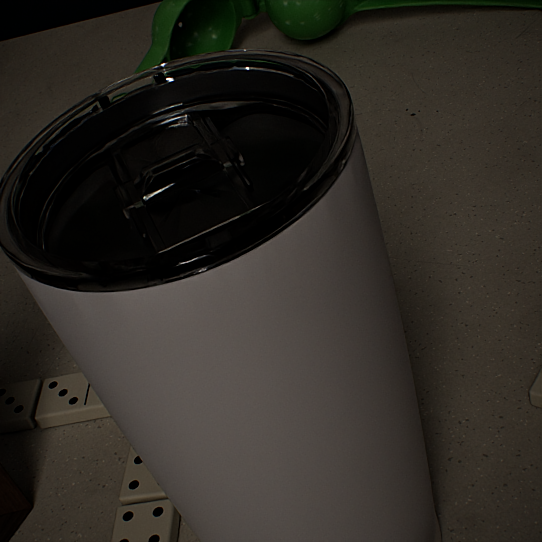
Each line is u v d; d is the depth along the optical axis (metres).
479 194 0.457
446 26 0.585
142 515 0.357
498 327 0.390
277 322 0.205
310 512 0.249
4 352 0.466
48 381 0.428
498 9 0.583
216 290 0.194
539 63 0.527
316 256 0.203
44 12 1.118
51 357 0.453
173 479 0.248
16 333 0.475
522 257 0.417
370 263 0.223
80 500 0.382
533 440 0.345
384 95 0.546
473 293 0.409
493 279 0.412
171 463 0.240
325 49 0.606
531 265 0.412
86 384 0.420
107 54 0.689
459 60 0.552
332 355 0.220
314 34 0.593
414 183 0.477
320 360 0.218
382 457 0.253
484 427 0.355
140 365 0.210
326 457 0.238
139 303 0.195
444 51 0.564
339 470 0.243
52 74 0.689
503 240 0.428
